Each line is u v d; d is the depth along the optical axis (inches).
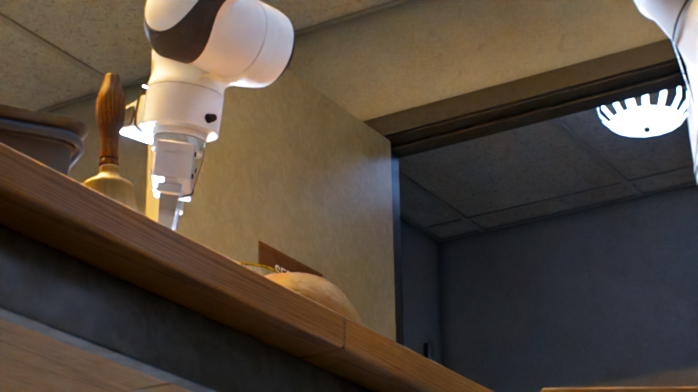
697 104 55.98
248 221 137.31
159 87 71.53
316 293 63.84
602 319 216.33
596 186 216.17
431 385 65.08
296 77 149.92
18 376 62.40
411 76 165.69
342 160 154.11
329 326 59.11
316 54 173.40
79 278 50.40
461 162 208.23
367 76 168.71
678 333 209.95
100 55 179.69
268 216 140.28
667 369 209.08
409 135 163.96
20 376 62.41
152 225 50.98
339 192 152.22
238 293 54.38
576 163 209.02
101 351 51.11
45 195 46.75
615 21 155.02
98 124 54.74
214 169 134.51
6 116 56.17
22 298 47.90
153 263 51.10
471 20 164.07
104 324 50.98
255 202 138.94
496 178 213.21
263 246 138.46
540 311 221.64
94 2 168.77
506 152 205.51
